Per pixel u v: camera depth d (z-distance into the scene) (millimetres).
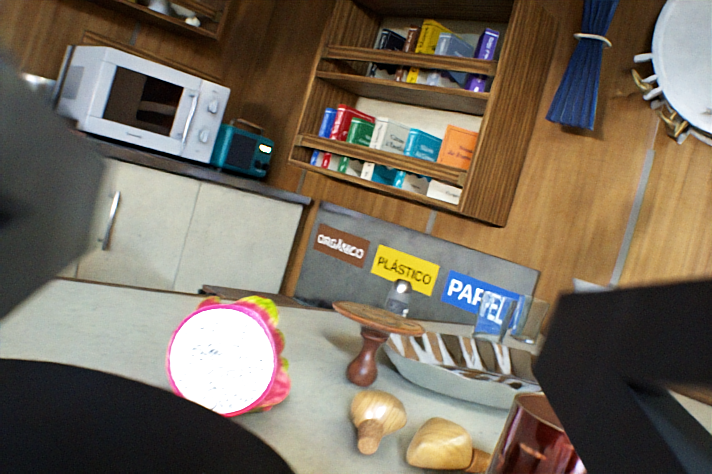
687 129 1494
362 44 2217
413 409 727
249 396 529
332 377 764
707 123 1397
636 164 1587
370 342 751
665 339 57
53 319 650
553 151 1755
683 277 1468
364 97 2253
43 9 2059
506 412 820
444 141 1825
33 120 52
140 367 600
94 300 773
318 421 605
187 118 2103
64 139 59
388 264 2073
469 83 1798
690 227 1471
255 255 2238
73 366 322
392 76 2080
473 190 1680
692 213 1472
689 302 55
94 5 2181
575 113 1592
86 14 2171
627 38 1637
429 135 1921
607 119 1656
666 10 1490
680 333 55
